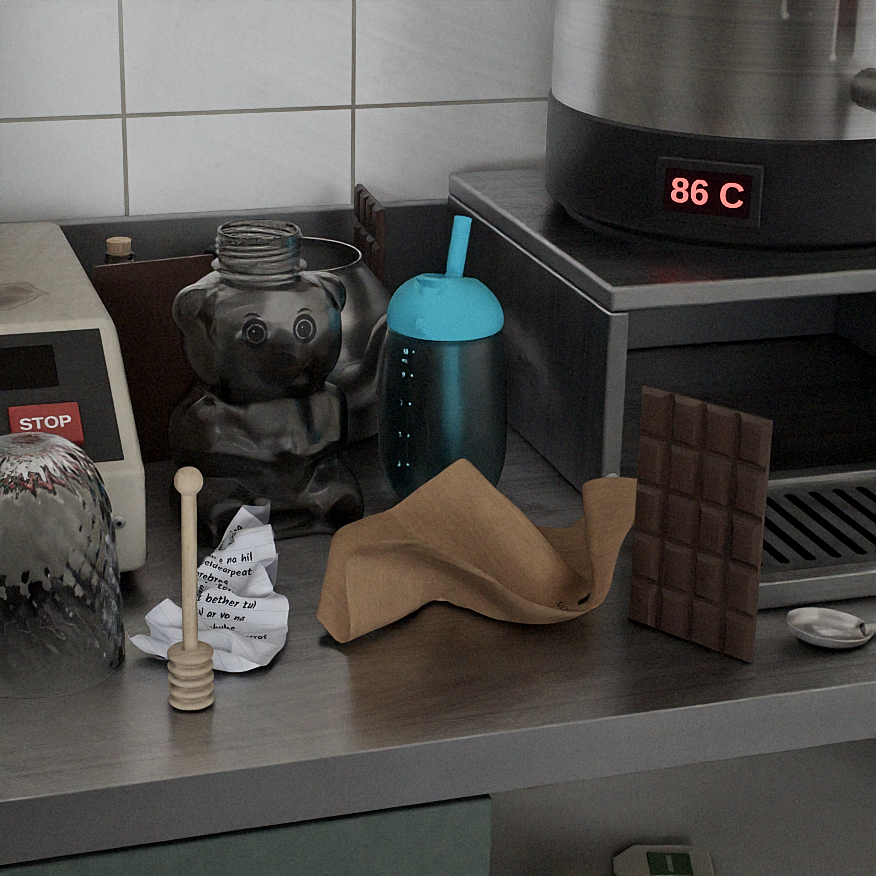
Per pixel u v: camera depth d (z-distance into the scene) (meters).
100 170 1.295
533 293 1.178
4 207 1.284
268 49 1.302
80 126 1.282
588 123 1.146
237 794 0.843
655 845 1.263
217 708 0.888
